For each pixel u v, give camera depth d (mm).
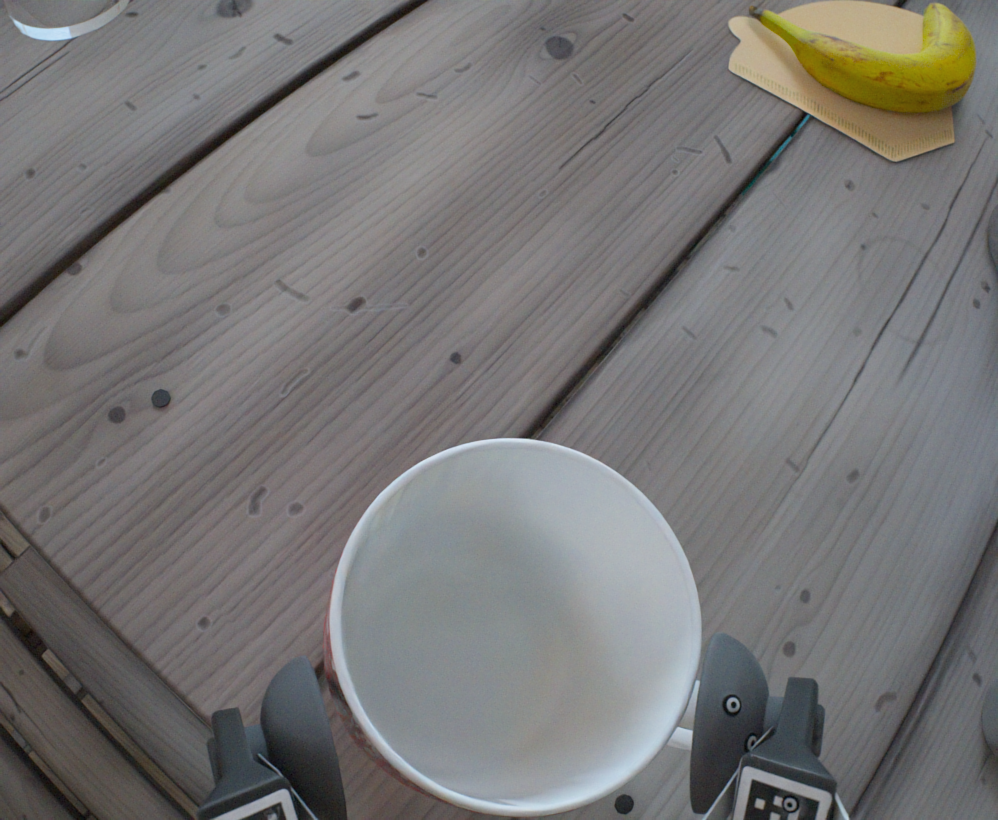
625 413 318
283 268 308
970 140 429
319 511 279
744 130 385
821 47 391
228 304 298
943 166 414
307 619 266
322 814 167
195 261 301
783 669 295
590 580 252
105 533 261
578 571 255
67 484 263
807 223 373
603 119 367
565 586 265
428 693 261
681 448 317
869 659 303
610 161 359
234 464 279
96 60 324
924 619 314
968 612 320
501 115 355
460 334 314
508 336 318
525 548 266
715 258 353
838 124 401
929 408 352
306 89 339
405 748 251
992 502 342
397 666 262
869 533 322
